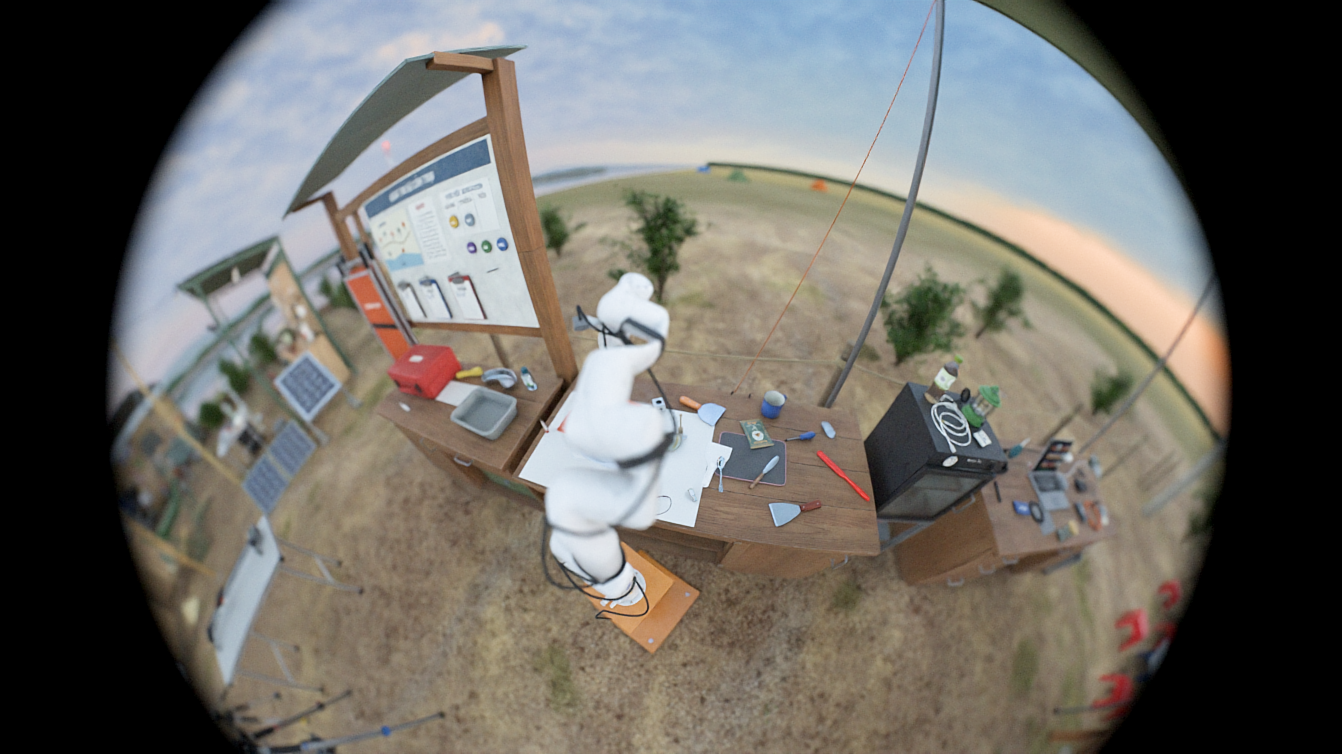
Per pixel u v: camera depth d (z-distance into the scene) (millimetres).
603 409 377
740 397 1244
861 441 1042
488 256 951
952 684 618
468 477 1531
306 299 1792
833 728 669
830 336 2987
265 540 514
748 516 858
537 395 1279
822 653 980
